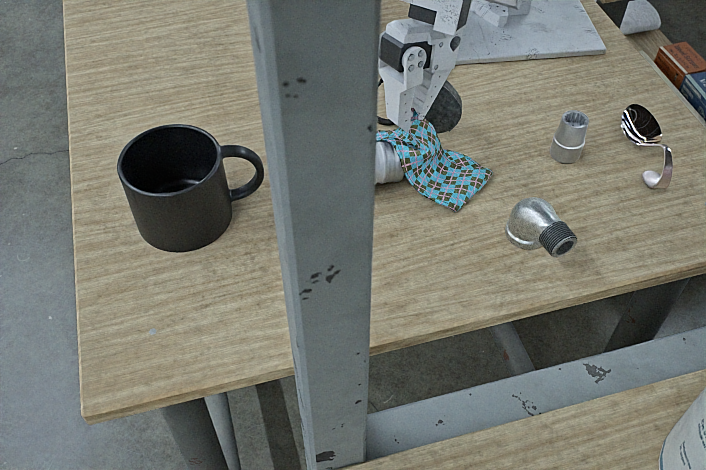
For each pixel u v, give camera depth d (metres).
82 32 0.851
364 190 0.298
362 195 0.300
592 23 0.859
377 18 0.236
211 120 0.752
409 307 0.604
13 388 1.440
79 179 0.699
